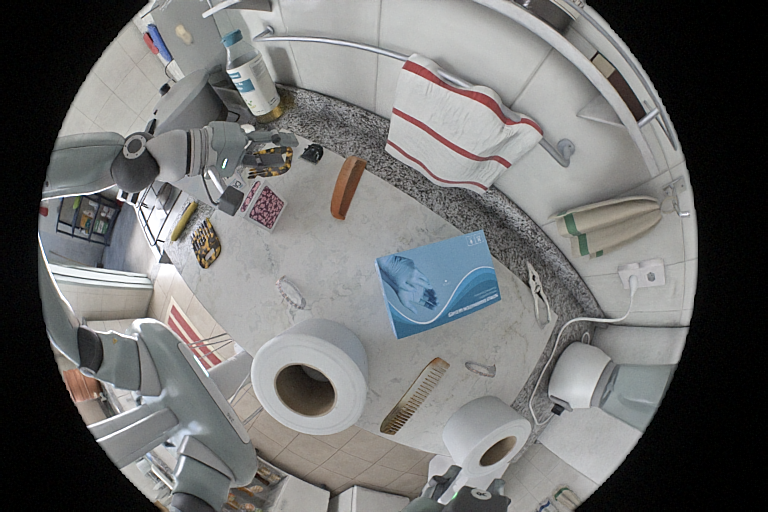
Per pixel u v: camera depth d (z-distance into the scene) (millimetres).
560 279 322
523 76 111
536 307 301
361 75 247
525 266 326
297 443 976
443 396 285
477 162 208
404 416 275
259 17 146
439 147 224
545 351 295
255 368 194
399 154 302
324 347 201
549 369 286
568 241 251
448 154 223
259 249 325
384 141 362
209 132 155
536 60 81
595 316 277
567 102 93
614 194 110
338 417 186
